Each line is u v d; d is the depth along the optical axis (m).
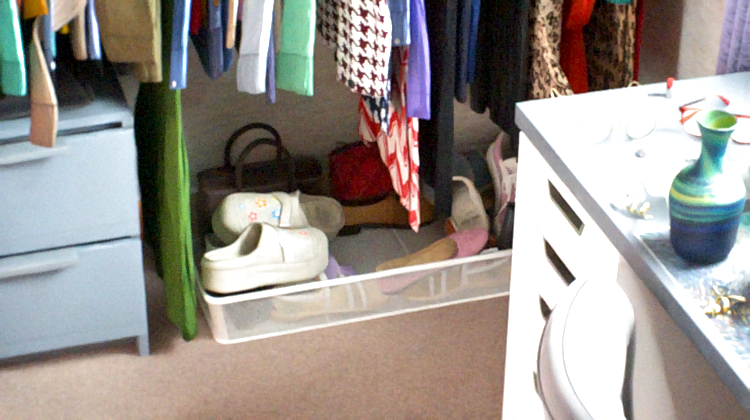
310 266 3.305
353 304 3.390
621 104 2.649
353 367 3.256
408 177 3.208
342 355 3.288
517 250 2.721
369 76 2.910
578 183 2.446
